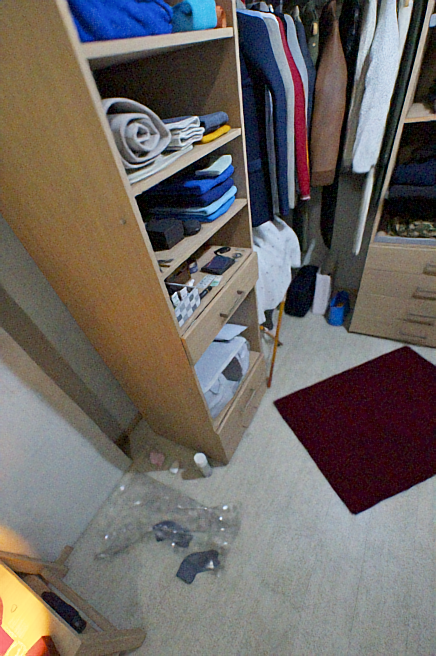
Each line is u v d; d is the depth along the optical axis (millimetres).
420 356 2164
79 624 1179
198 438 1706
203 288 1148
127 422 2070
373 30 1273
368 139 1444
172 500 1740
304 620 1299
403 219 1803
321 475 1710
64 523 1543
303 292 2494
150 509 1723
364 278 2050
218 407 1504
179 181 1019
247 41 1047
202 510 1675
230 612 1353
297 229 2186
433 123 1759
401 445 1749
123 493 1813
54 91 554
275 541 1517
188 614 1371
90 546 1634
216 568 1475
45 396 1252
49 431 1314
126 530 1663
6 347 1061
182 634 1327
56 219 831
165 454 1955
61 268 1015
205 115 933
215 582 1437
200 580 1452
